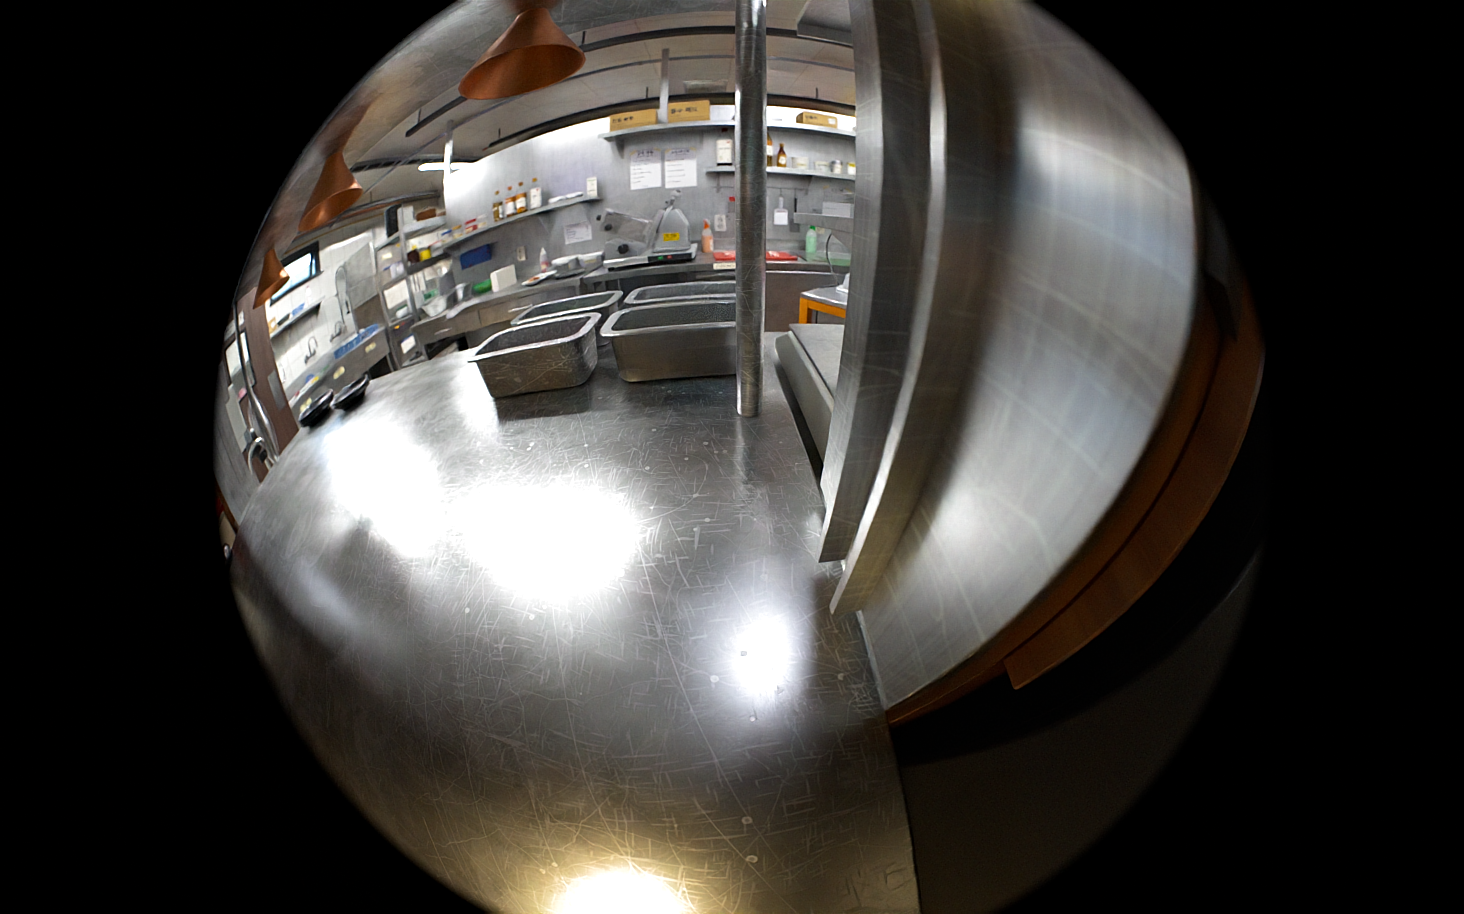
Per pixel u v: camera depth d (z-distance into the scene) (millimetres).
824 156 1822
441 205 2963
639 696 137
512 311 1641
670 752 114
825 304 1033
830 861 63
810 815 87
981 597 75
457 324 1633
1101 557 63
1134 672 55
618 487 254
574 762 101
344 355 1577
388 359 2323
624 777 100
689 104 1374
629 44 991
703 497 248
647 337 350
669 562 204
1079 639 75
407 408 374
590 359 397
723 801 95
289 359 930
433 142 1202
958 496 90
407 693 96
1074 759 59
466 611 157
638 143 1658
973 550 81
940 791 168
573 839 64
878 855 61
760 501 245
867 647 158
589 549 208
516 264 2041
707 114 1432
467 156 1935
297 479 215
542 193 1748
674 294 522
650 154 1724
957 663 80
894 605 128
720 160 1694
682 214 1895
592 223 1981
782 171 1700
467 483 251
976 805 115
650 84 1783
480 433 312
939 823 142
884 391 126
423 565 176
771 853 71
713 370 386
